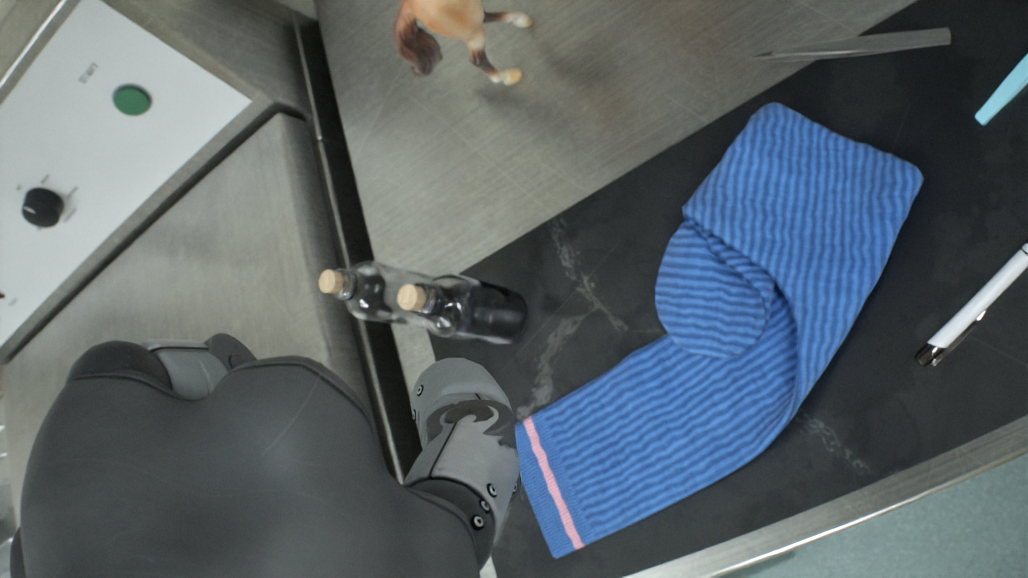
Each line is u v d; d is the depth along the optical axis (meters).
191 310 0.754
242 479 0.151
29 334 0.960
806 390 0.447
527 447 0.560
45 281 0.882
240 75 0.700
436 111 0.671
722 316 0.492
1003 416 0.398
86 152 0.744
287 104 0.736
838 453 0.447
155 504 0.145
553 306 0.574
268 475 0.151
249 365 0.169
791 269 0.464
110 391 0.164
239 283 0.717
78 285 0.896
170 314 0.774
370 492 0.158
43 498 0.144
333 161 0.750
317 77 0.790
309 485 0.151
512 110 0.627
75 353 0.879
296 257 0.678
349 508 0.152
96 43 0.652
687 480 0.490
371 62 0.727
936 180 0.439
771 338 0.476
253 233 0.717
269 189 0.715
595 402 0.537
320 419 0.160
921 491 0.419
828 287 0.449
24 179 0.760
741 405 0.481
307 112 0.755
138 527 0.140
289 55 0.770
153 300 0.796
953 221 0.430
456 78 0.665
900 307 0.441
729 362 0.490
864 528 1.242
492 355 0.596
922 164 0.445
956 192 0.432
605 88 0.583
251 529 0.144
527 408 0.572
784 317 0.475
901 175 0.439
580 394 0.544
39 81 0.673
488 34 0.654
